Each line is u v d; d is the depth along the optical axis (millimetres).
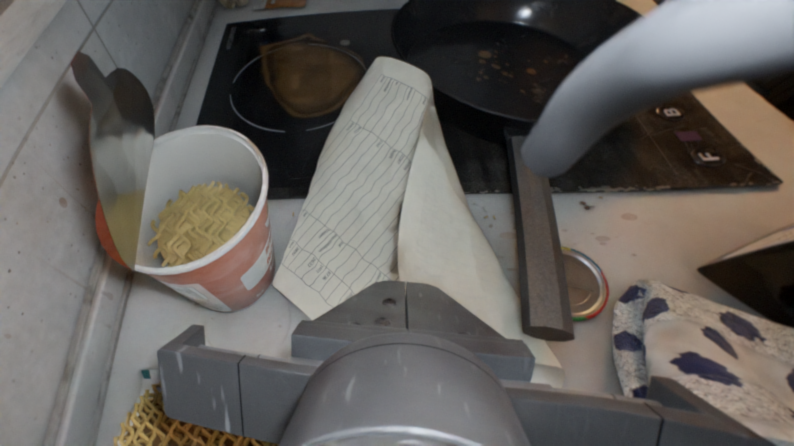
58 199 226
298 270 254
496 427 57
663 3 1311
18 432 186
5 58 177
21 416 189
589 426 78
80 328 238
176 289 211
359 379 71
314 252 258
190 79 411
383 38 401
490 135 295
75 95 240
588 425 79
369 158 287
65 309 230
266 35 432
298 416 74
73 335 236
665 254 243
